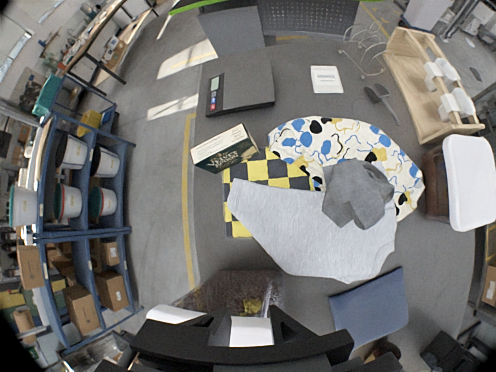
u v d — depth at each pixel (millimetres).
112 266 1152
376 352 164
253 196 314
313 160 309
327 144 298
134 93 1819
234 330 108
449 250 206
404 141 287
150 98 1702
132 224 1369
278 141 311
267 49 404
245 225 288
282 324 67
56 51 1511
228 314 76
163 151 1470
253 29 814
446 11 914
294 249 264
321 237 251
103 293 896
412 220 249
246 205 304
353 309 223
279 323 66
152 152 1498
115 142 1681
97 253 1167
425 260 220
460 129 177
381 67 334
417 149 277
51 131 629
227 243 310
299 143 299
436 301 180
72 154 848
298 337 57
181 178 1366
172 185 1369
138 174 1479
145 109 1675
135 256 1286
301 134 290
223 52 1046
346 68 350
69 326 1036
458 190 159
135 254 1291
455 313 146
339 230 246
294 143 304
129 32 2020
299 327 61
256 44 937
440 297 180
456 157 172
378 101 307
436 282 196
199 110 393
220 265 301
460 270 181
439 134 213
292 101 353
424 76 297
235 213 296
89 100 2234
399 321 189
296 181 313
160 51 1948
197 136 376
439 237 223
